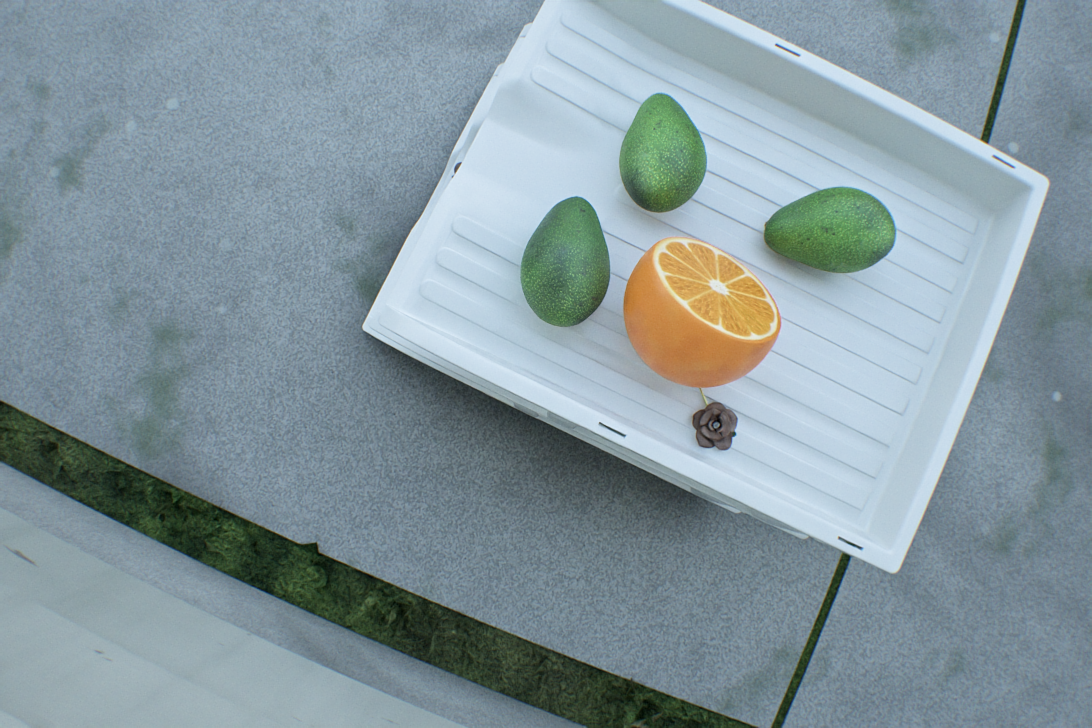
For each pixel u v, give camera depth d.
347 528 0.844
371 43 0.895
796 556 0.840
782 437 0.622
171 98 0.890
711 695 0.826
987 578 0.836
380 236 0.873
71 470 0.854
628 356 0.627
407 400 0.857
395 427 0.854
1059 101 0.888
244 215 0.876
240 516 0.845
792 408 0.624
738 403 0.624
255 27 0.898
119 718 0.459
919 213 0.639
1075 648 0.827
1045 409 0.853
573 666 0.833
